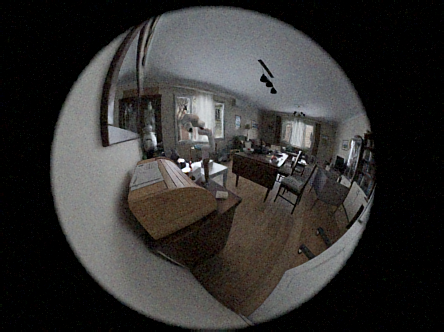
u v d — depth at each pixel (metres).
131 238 0.134
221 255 0.708
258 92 2.290
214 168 1.115
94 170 0.080
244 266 0.551
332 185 0.640
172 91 1.742
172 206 0.224
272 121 4.686
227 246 0.813
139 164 0.379
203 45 0.539
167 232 0.235
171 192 0.212
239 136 3.693
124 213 0.168
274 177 1.143
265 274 0.398
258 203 1.460
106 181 0.124
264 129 5.323
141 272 0.067
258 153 1.764
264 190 1.799
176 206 0.233
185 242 0.284
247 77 1.510
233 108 3.291
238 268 0.540
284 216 1.084
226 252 0.740
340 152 1.257
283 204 1.333
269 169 1.184
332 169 1.552
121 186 0.214
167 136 2.161
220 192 0.478
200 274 0.490
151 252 0.190
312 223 0.745
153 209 0.188
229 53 0.734
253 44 0.397
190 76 1.549
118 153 0.237
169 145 2.280
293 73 0.705
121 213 0.151
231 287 0.340
